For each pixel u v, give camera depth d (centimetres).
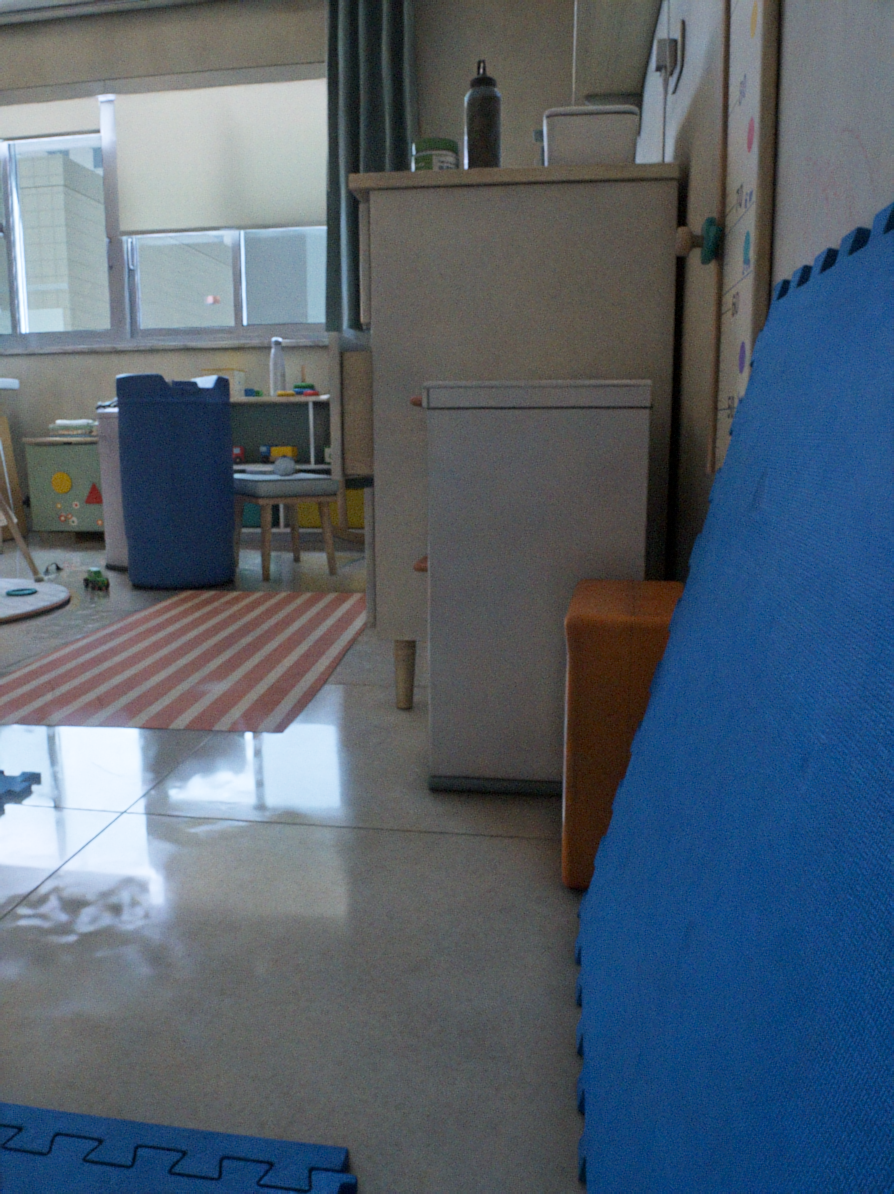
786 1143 28.2
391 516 142.5
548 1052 66.1
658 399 133.7
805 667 39.7
